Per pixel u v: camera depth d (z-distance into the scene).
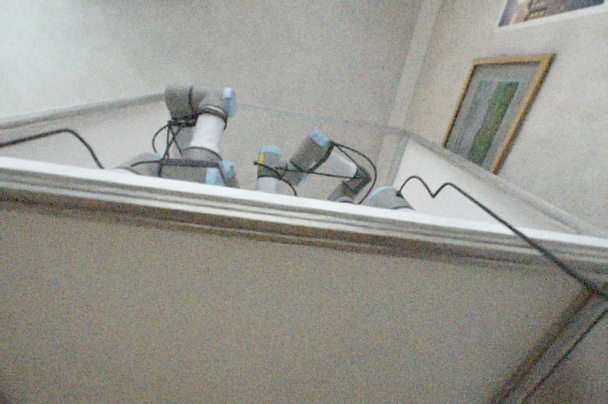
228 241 0.444
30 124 0.607
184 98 0.663
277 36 1.768
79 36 1.737
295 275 0.480
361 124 1.421
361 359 0.591
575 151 0.765
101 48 1.770
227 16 1.712
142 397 0.630
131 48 1.775
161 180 0.420
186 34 1.749
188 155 0.570
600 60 0.731
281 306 0.513
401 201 0.587
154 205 0.370
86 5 1.667
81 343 0.543
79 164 0.801
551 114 0.850
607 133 0.693
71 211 0.369
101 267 0.460
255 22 1.731
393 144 2.063
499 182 0.767
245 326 0.534
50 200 0.361
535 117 0.904
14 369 0.573
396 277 0.489
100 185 0.394
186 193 0.404
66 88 1.870
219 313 0.516
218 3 1.681
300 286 0.492
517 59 0.986
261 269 0.472
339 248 0.409
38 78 1.837
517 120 0.952
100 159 0.889
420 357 0.593
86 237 0.433
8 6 1.658
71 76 1.838
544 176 0.847
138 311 0.508
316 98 1.944
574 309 0.521
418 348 0.579
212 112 0.639
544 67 0.875
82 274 0.466
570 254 0.443
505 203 0.771
